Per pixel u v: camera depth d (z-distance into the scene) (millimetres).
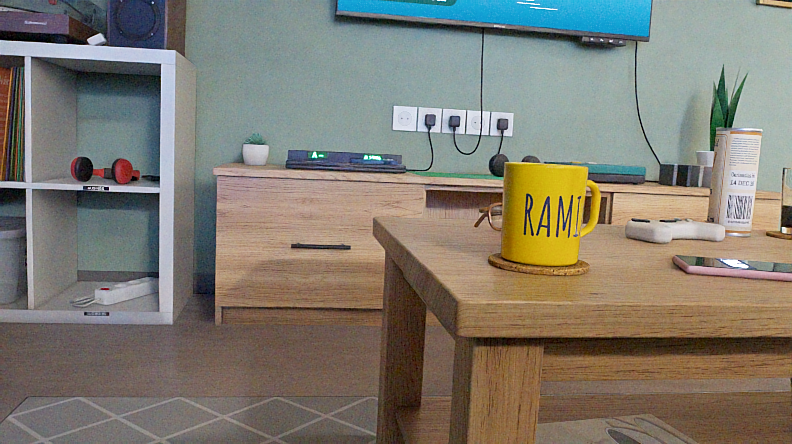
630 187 2006
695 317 525
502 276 594
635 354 565
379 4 2164
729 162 1013
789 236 1006
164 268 1861
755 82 2483
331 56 2238
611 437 894
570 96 2381
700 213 2066
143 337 1752
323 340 1813
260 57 2204
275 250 1882
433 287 581
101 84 2140
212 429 1207
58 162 1983
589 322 511
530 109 2365
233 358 1625
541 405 1038
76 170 1868
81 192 2173
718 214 1029
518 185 623
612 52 2383
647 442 883
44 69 1842
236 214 1853
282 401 1357
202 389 1413
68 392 1353
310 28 2216
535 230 617
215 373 1514
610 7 2281
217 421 1243
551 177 608
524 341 527
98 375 1459
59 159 1991
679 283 602
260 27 2192
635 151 2445
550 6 2249
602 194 2029
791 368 591
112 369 1501
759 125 2507
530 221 618
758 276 640
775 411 1052
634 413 1021
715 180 1035
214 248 2261
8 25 1700
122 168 1864
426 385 1508
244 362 1600
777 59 2484
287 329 1901
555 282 578
